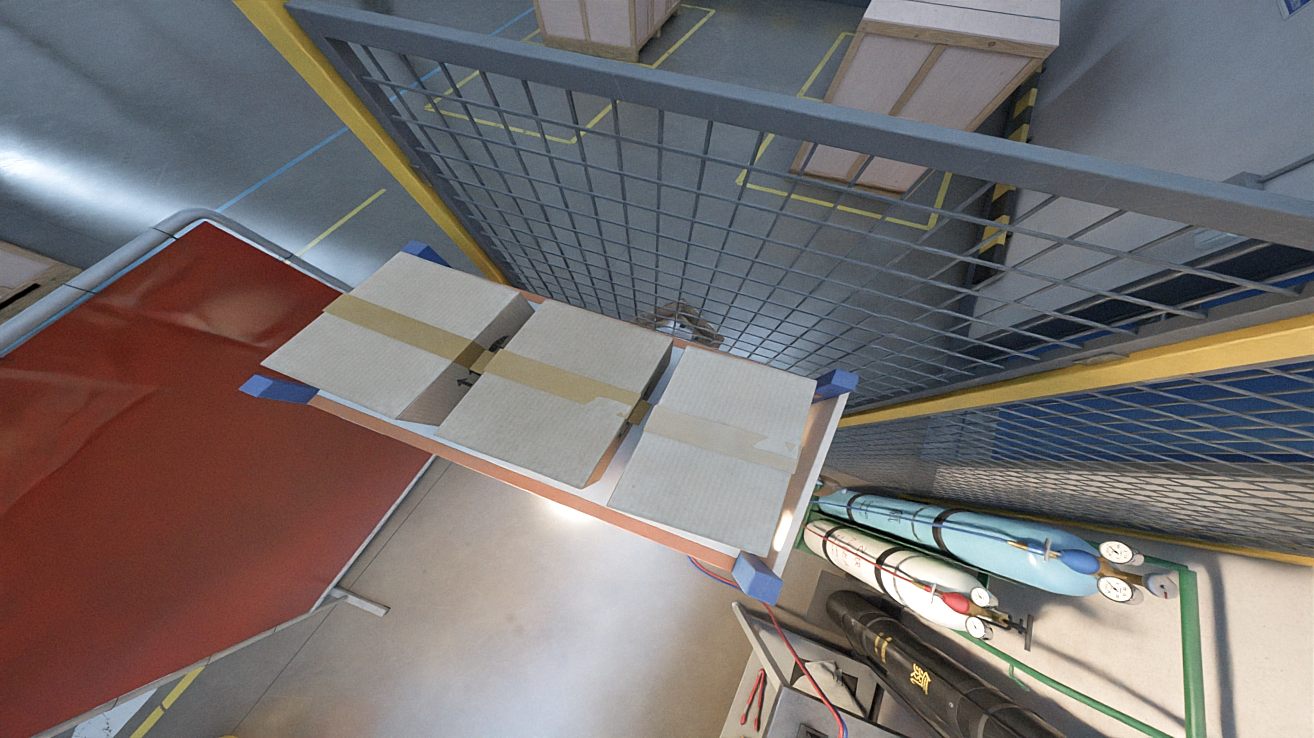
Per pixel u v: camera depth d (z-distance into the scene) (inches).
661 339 20.18
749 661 65.27
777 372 19.29
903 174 114.85
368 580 75.73
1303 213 9.04
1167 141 70.68
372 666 69.57
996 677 49.69
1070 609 46.32
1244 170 55.14
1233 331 12.98
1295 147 50.67
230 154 134.61
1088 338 71.79
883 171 115.90
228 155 134.36
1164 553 41.32
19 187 126.41
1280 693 30.69
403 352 19.74
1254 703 31.52
